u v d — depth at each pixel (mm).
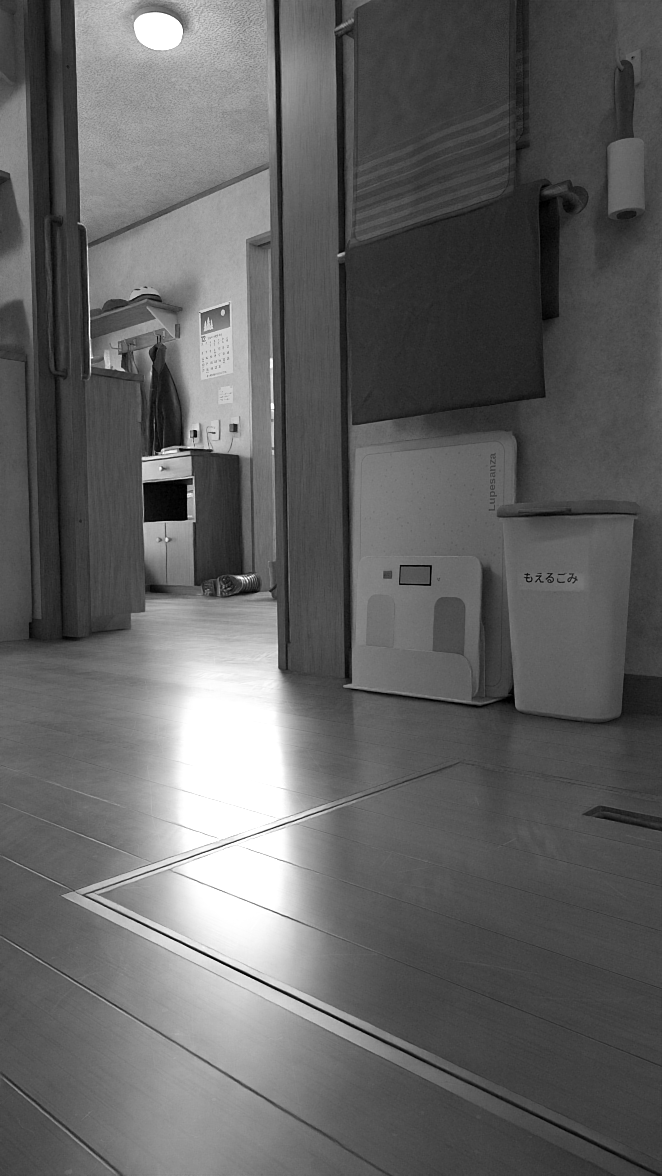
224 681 1709
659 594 1310
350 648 1730
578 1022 480
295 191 1759
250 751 1123
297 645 1812
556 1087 423
